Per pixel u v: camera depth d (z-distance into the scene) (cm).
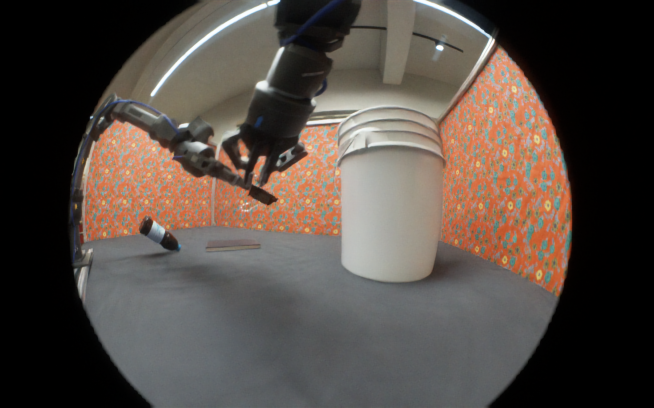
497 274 19.9
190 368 5.6
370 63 150.3
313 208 88.9
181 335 9.1
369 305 20.7
